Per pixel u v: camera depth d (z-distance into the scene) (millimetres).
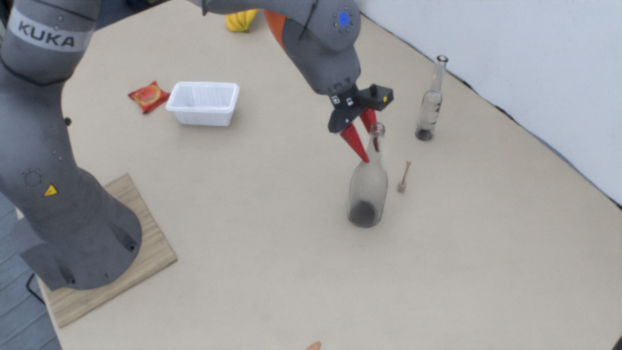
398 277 939
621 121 935
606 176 1042
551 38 999
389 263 960
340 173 1117
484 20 1159
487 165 1130
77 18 578
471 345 839
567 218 1022
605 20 856
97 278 896
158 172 1125
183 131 1216
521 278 927
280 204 1061
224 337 860
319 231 1013
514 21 1068
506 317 873
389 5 1442
